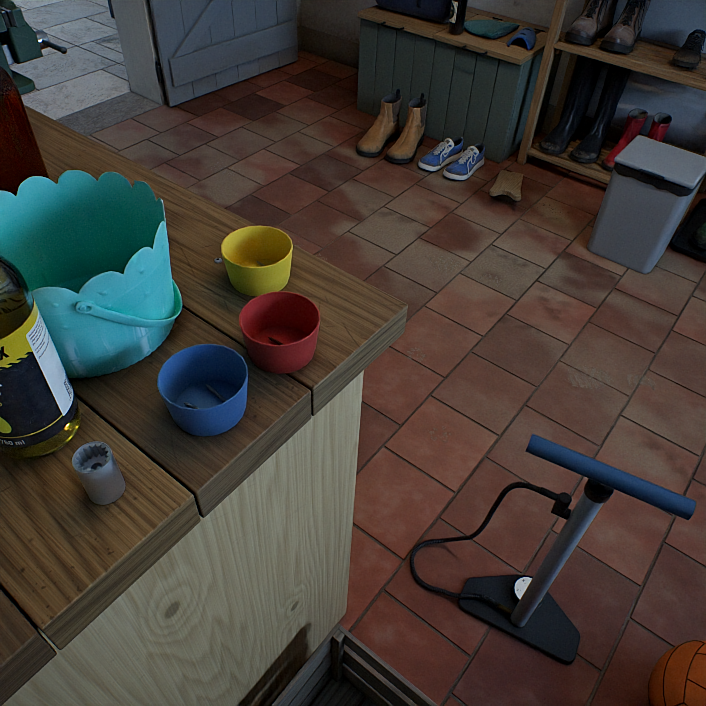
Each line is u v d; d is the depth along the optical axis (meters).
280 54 3.345
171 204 0.809
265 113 2.986
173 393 0.567
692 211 2.446
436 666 1.237
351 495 0.946
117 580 0.473
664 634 1.296
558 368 1.840
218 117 2.937
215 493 0.534
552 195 2.543
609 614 1.323
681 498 0.852
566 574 1.385
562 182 2.622
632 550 1.432
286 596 0.926
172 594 0.624
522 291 2.092
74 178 0.627
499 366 1.839
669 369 1.854
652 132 2.516
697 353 1.908
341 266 2.152
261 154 2.696
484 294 2.072
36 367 0.467
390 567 1.382
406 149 2.668
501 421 1.690
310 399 0.598
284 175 2.582
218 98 3.089
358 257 2.192
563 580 1.374
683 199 1.951
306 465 0.746
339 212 2.393
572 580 1.375
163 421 0.558
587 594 1.353
